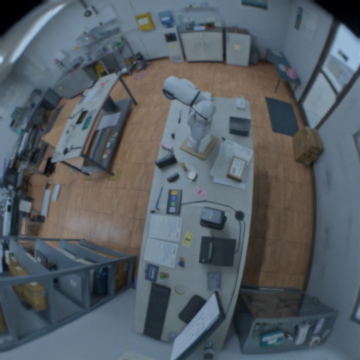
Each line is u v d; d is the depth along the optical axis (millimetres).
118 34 1462
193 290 863
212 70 2046
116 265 1525
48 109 3183
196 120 615
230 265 724
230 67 1981
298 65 1077
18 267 695
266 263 1573
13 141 2406
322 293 1001
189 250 896
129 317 1131
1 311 289
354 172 691
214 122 955
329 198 1144
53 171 2552
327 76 604
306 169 1552
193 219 912
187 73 2146
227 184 882
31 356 288
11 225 1697
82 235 2158
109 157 1941
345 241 825
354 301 494
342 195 909
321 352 493
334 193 1048
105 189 2145
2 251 1549
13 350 220
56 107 3254
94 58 1783
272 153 1685
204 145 902
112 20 1013
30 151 1858
